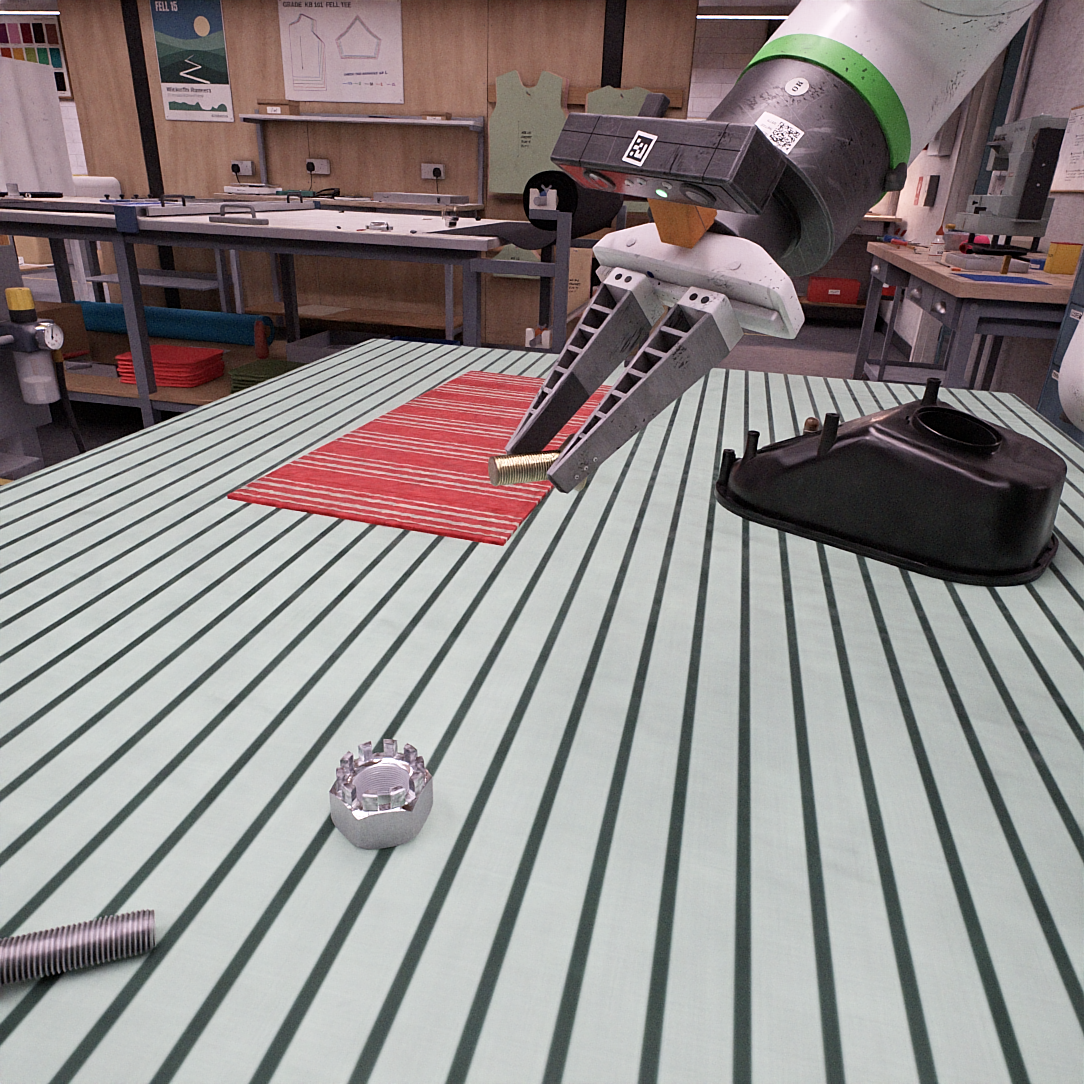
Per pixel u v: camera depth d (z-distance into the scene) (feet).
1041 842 1.399
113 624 1.930
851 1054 1.040
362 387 4.154
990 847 1.383
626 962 1.150
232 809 1.391
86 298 15.617
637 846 1.352
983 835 1.409
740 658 1.907
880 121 1.308
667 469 3.155
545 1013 1.074
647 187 1.265
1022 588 2.315
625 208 11.752
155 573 2.179
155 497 2.673
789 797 1.477
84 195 17.351
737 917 1.229
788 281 1.238
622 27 15.146
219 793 1.426
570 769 1.522
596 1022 1.066
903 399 4.409
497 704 1.701
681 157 1.161
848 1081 1.009
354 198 15.692
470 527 2.519
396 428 3.464
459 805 1.423
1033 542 2.336
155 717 1.613
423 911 1.215
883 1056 1.040
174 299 19.426
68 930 1.091
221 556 2.290
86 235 9.528
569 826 1.388
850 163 1.304
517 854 1.325
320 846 1.323
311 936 1.167
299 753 1.532
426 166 16.781
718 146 1.118
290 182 17.687
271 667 1.792
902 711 1.738
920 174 20.098
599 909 1.232
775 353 18.764
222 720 1.613
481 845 1.340
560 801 1.443
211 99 17.337
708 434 3.626
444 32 15.846
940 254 8.910
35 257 27.579
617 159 1.252
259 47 16.721
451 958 1.144
